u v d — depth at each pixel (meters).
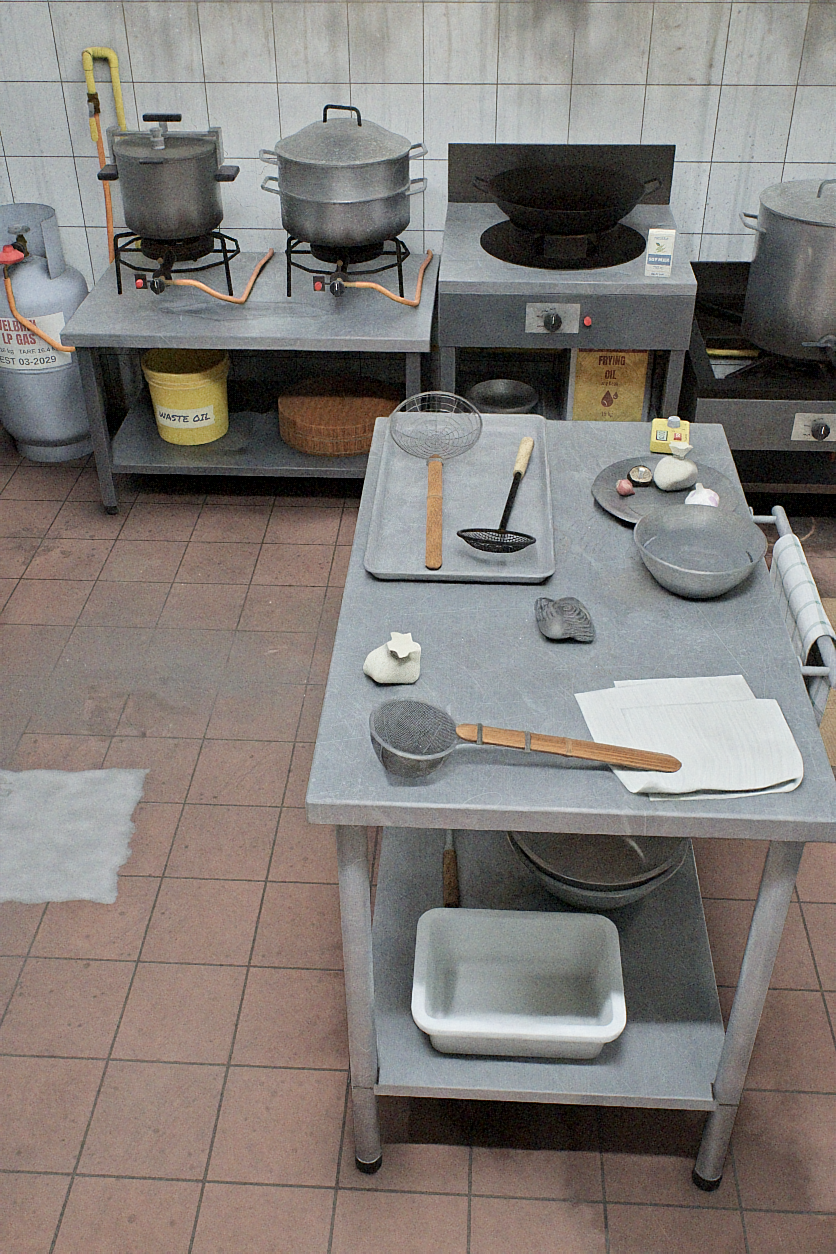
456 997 1.850
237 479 3.605
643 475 1.938
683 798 1.369
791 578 1.755
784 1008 2.094
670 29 3.219
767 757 1.408
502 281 2.956
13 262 3.337
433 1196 1.829
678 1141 1.898
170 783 2.558
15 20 3.299
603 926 1.835
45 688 2.817
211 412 3.402
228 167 3.208
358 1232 1.786
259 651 2.924
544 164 3.378
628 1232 1.783
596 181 3.238
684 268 3.014
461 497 1.915
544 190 3.255
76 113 3.431
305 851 2.398
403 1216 1.805
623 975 1.885
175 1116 1.939
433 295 3.289
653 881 1.892
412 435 2.087
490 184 3.143
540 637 1.619
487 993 1.856
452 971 1.889
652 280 2.950
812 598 1.694
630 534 1.825
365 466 3.331
